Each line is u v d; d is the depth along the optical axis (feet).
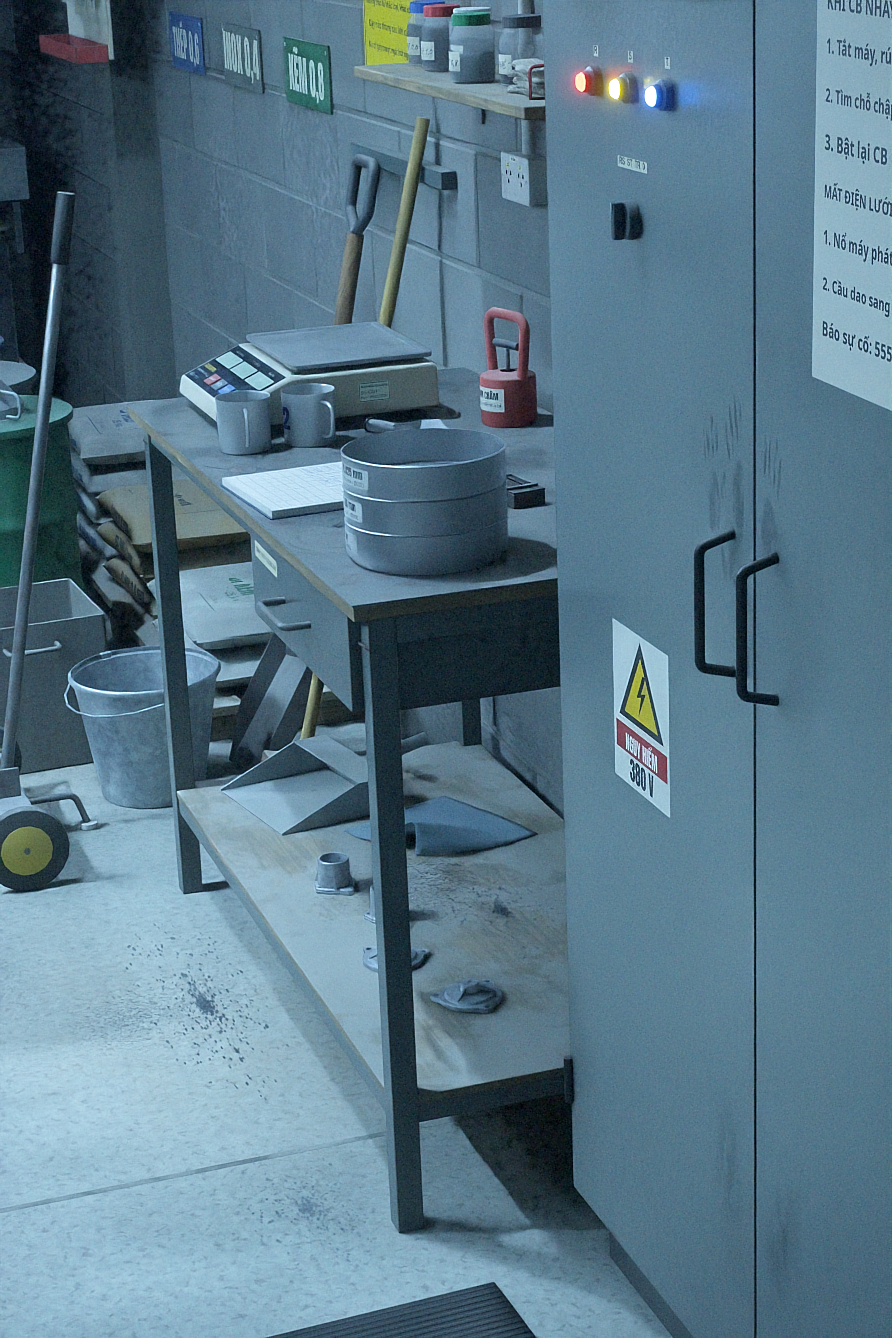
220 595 17.106
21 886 14.327
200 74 19.111
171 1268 10.493
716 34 7.571
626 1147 9.662
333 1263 10.482
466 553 10.111
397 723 10.004
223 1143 11.484
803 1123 8.062
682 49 7.815
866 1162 7.659
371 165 14.863
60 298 14.244
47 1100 11.944
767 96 7.307
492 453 10.453
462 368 13.994
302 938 12.078
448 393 13.384
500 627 10.047
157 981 13.148
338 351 12.880
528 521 10.844
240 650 16.788
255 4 17.419
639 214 8.309
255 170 18.041
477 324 13.934
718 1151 8.779
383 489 10.028
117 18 20.484
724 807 8.316
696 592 7.957
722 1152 8.746
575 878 9.792
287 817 13.567
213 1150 11.426
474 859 12.926
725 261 7.730
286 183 17.342
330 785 14.001
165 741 15.319
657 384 8.362
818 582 7.426
